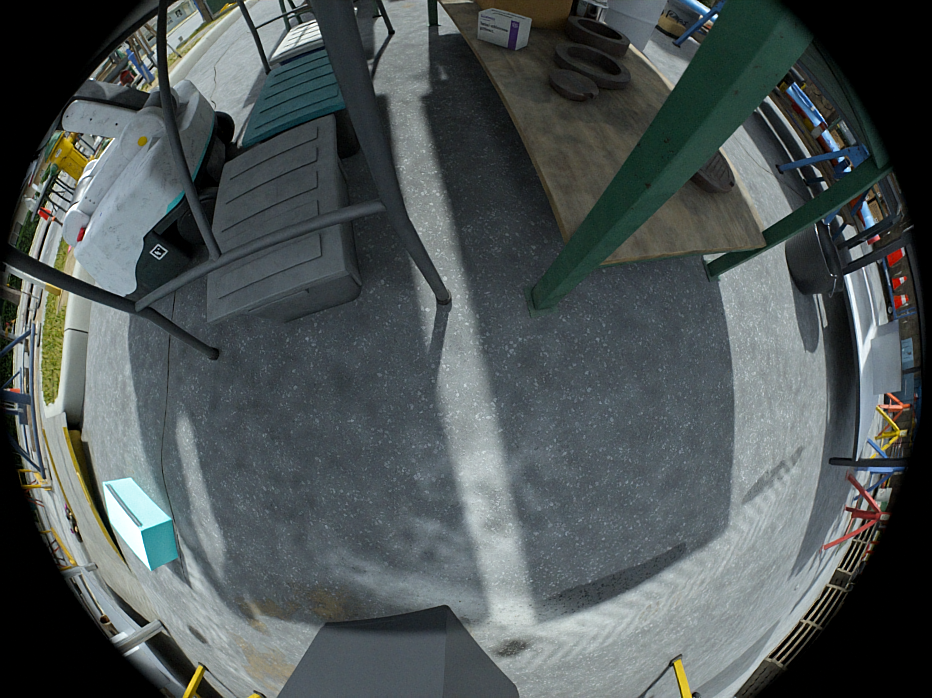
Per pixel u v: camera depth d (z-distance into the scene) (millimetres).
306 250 408
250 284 402
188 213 478
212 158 549
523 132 427
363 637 415
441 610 489
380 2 618
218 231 420
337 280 480
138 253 420
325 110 477
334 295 543
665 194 207
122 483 444
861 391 366
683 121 129
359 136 209
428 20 823
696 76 94
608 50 471
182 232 508
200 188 497
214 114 491
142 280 489
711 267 631
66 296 471
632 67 496
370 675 280
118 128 195
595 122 438
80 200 207
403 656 340
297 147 449
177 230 524
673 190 200
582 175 412
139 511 410
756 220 421
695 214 411
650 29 647
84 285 171
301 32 569
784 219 334
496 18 404
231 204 429
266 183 435
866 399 356
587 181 411
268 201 424
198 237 566
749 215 422
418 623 452
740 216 419
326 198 427
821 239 535
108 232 303
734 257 533
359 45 122
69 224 195
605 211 276
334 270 406
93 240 276
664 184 191
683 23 894
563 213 399
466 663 362
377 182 277
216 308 396
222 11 1051
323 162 440
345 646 379
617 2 544
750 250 458
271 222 416
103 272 376
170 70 807
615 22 665
